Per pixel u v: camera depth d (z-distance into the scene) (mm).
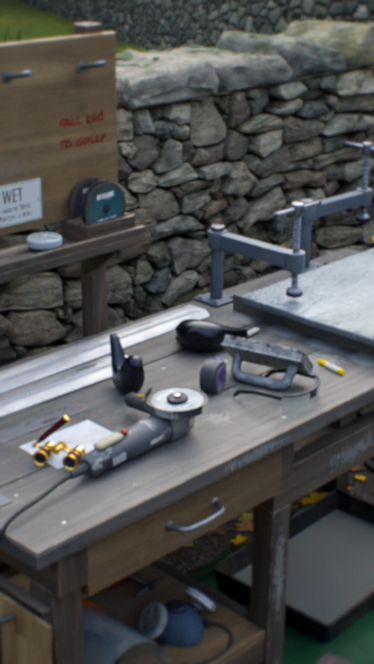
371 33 3811
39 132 2510
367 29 3806
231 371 2562
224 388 2527
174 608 2539
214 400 2466
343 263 3158
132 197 3184
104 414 2397
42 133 2517
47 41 2459
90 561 2039
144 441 2194
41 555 1902
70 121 2566
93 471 2114
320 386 2539
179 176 3293
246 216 3547
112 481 2126
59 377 2537
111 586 2718
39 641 2002
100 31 2582
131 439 2182
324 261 3394
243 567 3248
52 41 2468
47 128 2524
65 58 2507
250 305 2885
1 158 2454
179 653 2498
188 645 2515
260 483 2363
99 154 2657
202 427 2342
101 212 2600
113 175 2708
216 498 2260
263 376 2573
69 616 2057
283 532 2511
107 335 2777
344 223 3953
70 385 2509
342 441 2589
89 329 2837
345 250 3500
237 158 3473
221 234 2971
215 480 2201
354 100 3843
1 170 2463
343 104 3806
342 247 3963
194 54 3504
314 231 3842
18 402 2418
